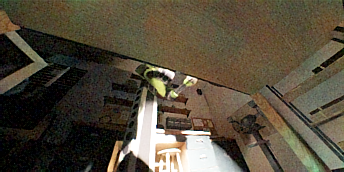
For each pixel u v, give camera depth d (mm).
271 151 1449
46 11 229
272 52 413
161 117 2186
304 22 326
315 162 330
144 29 301
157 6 262
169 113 2376
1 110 1101
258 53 410
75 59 2293
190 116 2585
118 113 1836
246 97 2085
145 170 611
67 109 1502
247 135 1868
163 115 2264
